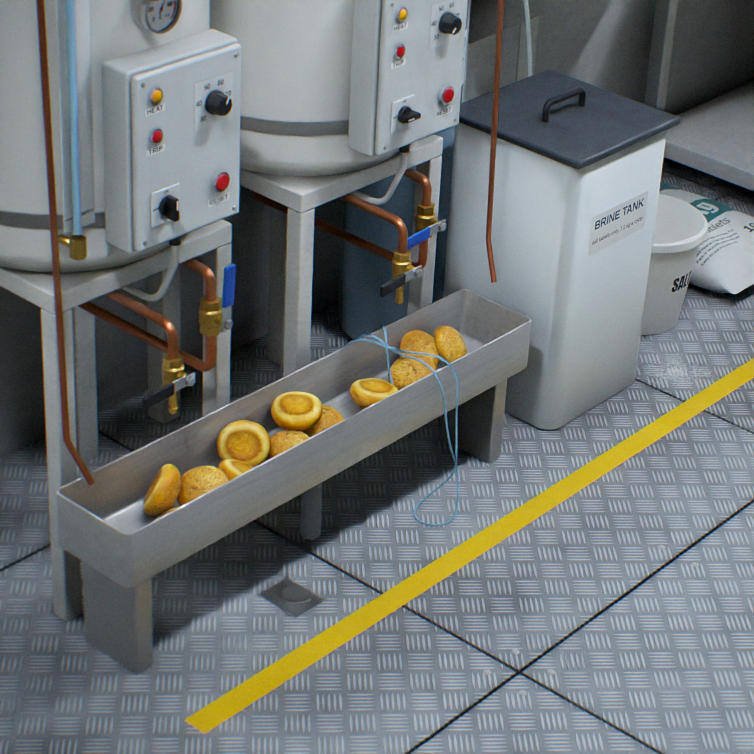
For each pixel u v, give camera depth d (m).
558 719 2.727
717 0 4.445
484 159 3.251
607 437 3.384
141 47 2.490
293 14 2.790
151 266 2.692
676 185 4.321
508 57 3.884
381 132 2.847
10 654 2.753
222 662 2.775
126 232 2.531
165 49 2.500
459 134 3.268
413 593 2.950
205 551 3.002
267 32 2.804
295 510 3.116
